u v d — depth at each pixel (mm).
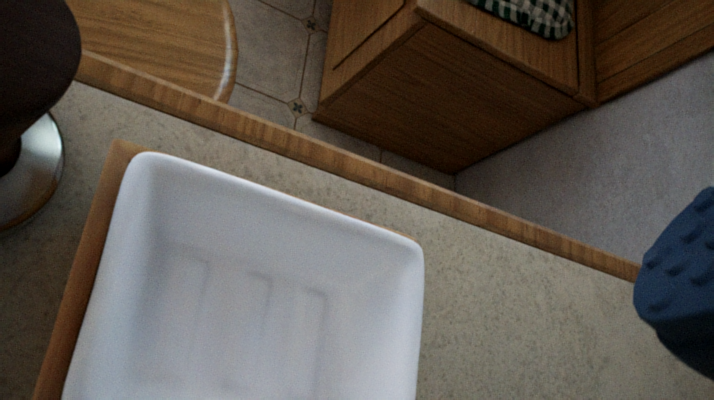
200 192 206
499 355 315
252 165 272
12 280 211
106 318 177
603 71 1271
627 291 384
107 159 203
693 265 58
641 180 1138
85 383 169
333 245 233
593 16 1343
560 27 1247
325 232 228
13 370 203
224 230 221
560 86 1226
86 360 170
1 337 204
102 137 241
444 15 1090
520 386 316
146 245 205
